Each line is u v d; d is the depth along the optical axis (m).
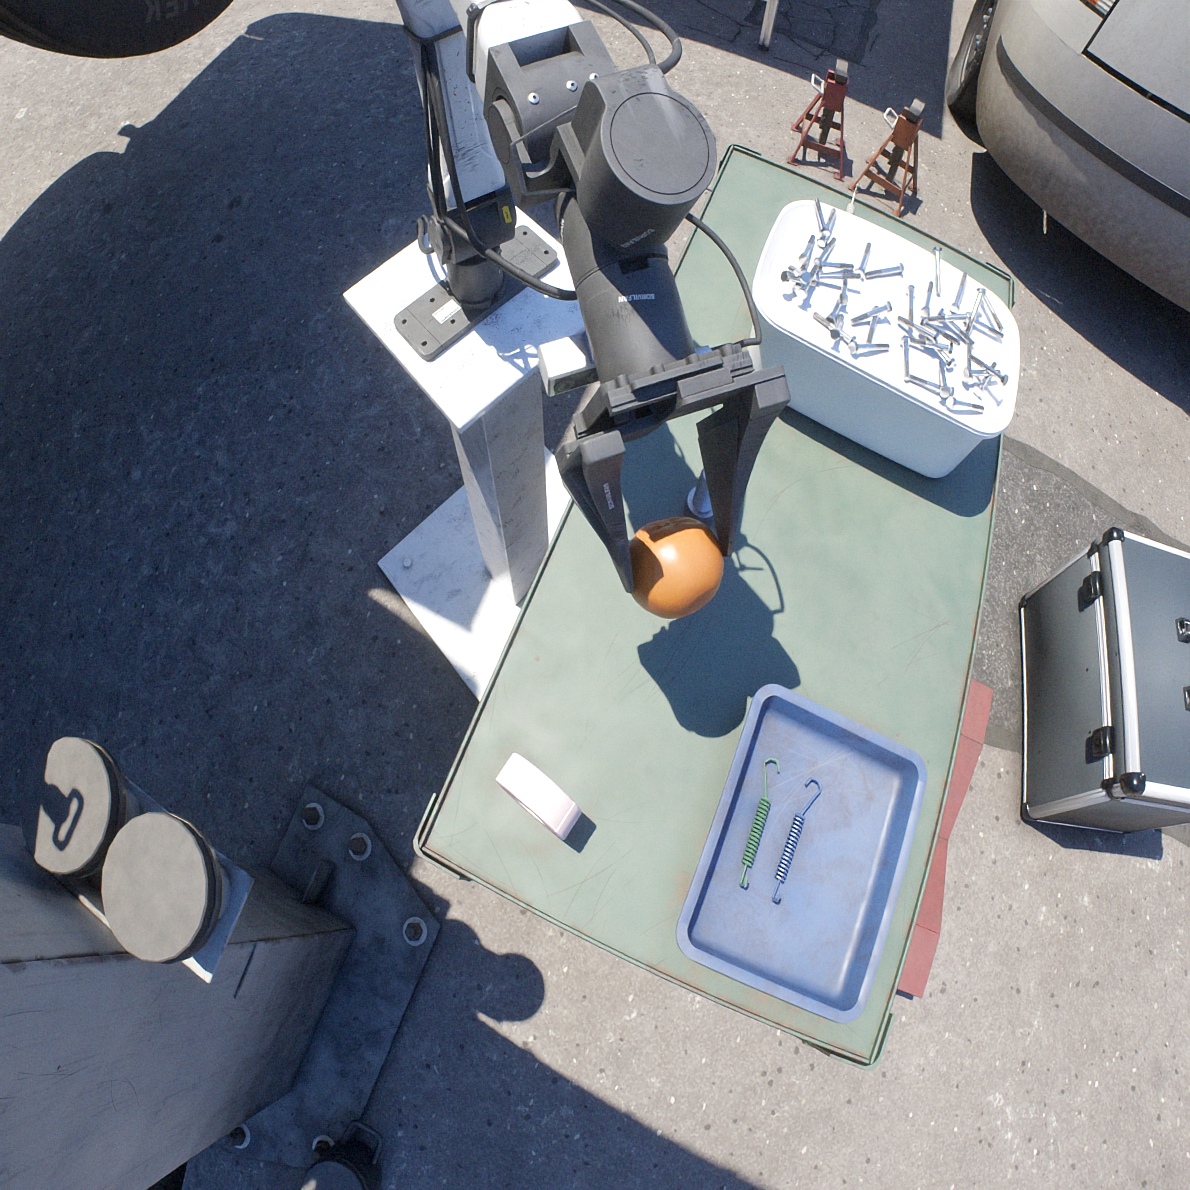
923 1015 1.133
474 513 1.197
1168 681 0.986
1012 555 1.463
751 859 0.534
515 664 0.600
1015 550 1.468
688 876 0.541
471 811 0.557
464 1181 1.035
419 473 1.507
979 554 0.642
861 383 0.601
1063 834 1.244
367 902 1.189
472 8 0.329
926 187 1.900
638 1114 1.084
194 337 1.648
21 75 2.200
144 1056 0.552
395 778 1.285
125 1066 0.522
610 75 0.278
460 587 1.404
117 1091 0.517
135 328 1.667
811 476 0.667
